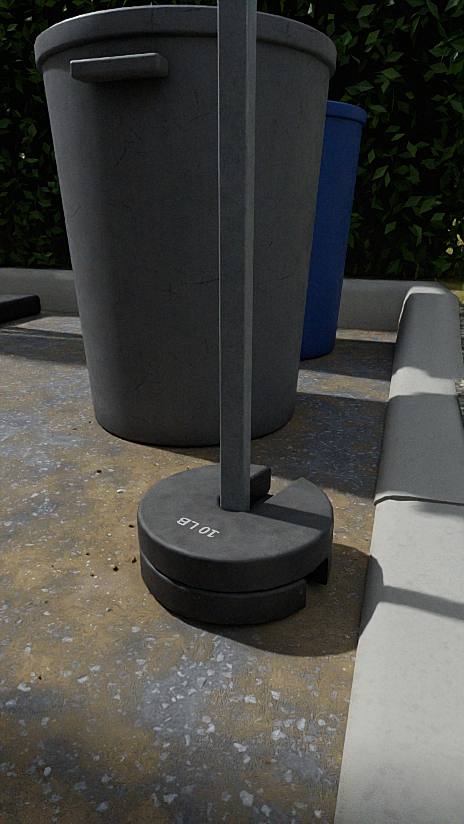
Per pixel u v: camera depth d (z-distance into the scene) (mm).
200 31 665
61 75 749
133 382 866
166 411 867
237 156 446
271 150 754
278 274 835
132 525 666
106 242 796
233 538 502
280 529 517
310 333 1407
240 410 517
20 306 2001
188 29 663
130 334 835
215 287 794
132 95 703
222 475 545
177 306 800
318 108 806
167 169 730
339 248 1381
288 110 751
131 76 678
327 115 1212
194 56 680
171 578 502
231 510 555
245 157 444
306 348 1417
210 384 850
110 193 764
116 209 768
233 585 481
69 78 739
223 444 534
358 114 1270
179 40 673
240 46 420
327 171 1266
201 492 586
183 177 733
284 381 930
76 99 742
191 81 690
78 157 777
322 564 543
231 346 499
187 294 793
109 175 754
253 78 439
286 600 498
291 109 754
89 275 846
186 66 684
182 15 658
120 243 785
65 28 705
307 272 920
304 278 908
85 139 756
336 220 1335
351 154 1307
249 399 528
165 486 599
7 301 1946
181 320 808
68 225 864
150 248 773
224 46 423
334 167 1274
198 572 483
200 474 627
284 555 482
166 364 836
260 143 742
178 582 501
